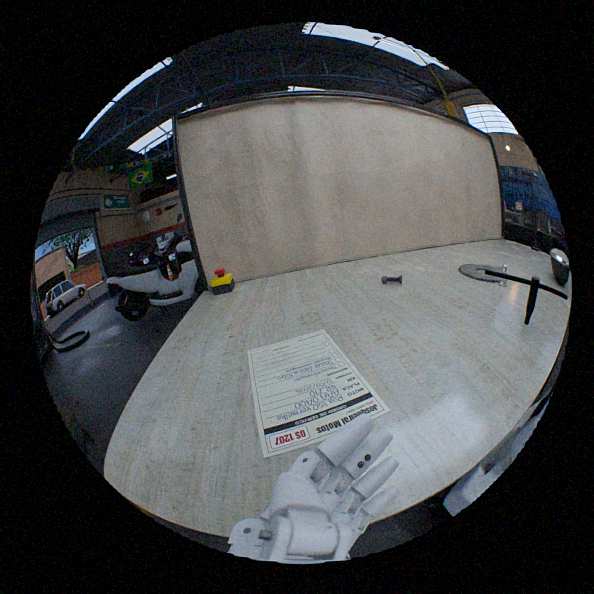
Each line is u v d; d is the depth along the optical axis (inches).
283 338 15.34
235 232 29.61
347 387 9.96
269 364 12.66
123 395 48.94
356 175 28.93
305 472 2.73
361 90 163.71
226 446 7.46
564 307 7.81
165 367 13.34
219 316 20.75
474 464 4.09
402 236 33.44
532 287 8.85
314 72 136.28
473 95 72.92
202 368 13.00
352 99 24.27
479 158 29.95
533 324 9.40
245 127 24.14
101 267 182.82
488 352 9.32
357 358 11.97
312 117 24.97
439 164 29.83
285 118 24.57
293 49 91.48
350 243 32.60
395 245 33.71
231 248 30.31
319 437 7.54
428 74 89.62
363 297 19.76
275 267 31.81
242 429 8.34
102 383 53.37
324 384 10.44
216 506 4.60
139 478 4.82
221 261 30.66
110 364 65.79
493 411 5.87
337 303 19.47
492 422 5.40
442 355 10.45
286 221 30.09
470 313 13.51
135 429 7.78
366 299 19.25
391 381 9.74
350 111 25.03
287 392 10.28
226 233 29.42
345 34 58.88
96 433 30.38
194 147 23.89
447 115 25.08
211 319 20.34
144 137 163.36
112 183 189.33
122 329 100.27
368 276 25.11
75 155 73.87
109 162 156.44
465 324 12.46
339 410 8.71
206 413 9.32
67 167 71.97
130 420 8.32
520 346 8.42
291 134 25.58
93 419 35.27
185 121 21.89
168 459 6.44
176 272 251.43
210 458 6.81
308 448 7.15
